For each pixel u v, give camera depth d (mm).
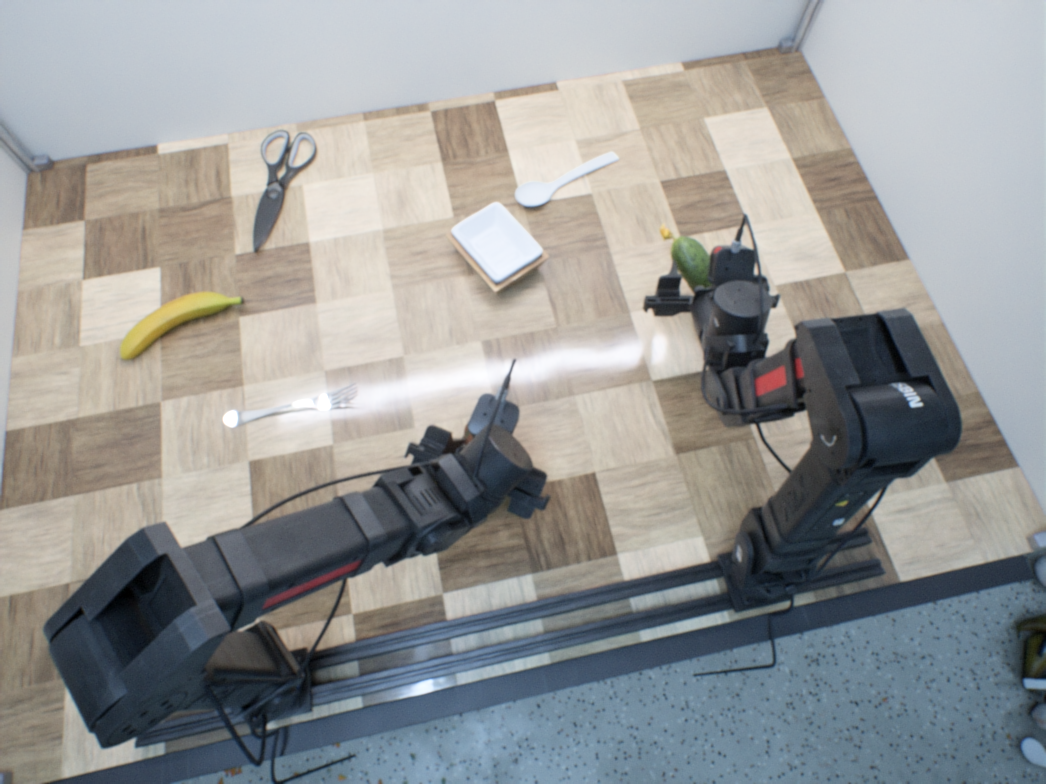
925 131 974
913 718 1624
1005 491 911
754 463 925
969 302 955
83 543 879
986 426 947
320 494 906
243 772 1574
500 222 1041
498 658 807
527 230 1074
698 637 840
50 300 1021
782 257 1056
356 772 1575
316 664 804
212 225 1076
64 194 1098
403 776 1572
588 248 1061
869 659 1675
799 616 850
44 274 1039
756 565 739
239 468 919
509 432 730
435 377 973
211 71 1041
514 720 1618
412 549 609
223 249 1058
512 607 830
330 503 548
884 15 1010
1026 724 1620
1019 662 1674
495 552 876
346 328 1004
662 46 1178
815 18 1170
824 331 536
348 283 1035
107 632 439
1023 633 1700
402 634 818
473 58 1119
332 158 1129
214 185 1106
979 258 923
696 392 966
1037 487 902
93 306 1017
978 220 912
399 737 1603
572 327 1006
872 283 1038
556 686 817
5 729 795
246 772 1574
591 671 824
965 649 1685
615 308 1019
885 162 1068
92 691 424
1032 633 1701
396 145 1141
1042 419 873
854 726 1617
